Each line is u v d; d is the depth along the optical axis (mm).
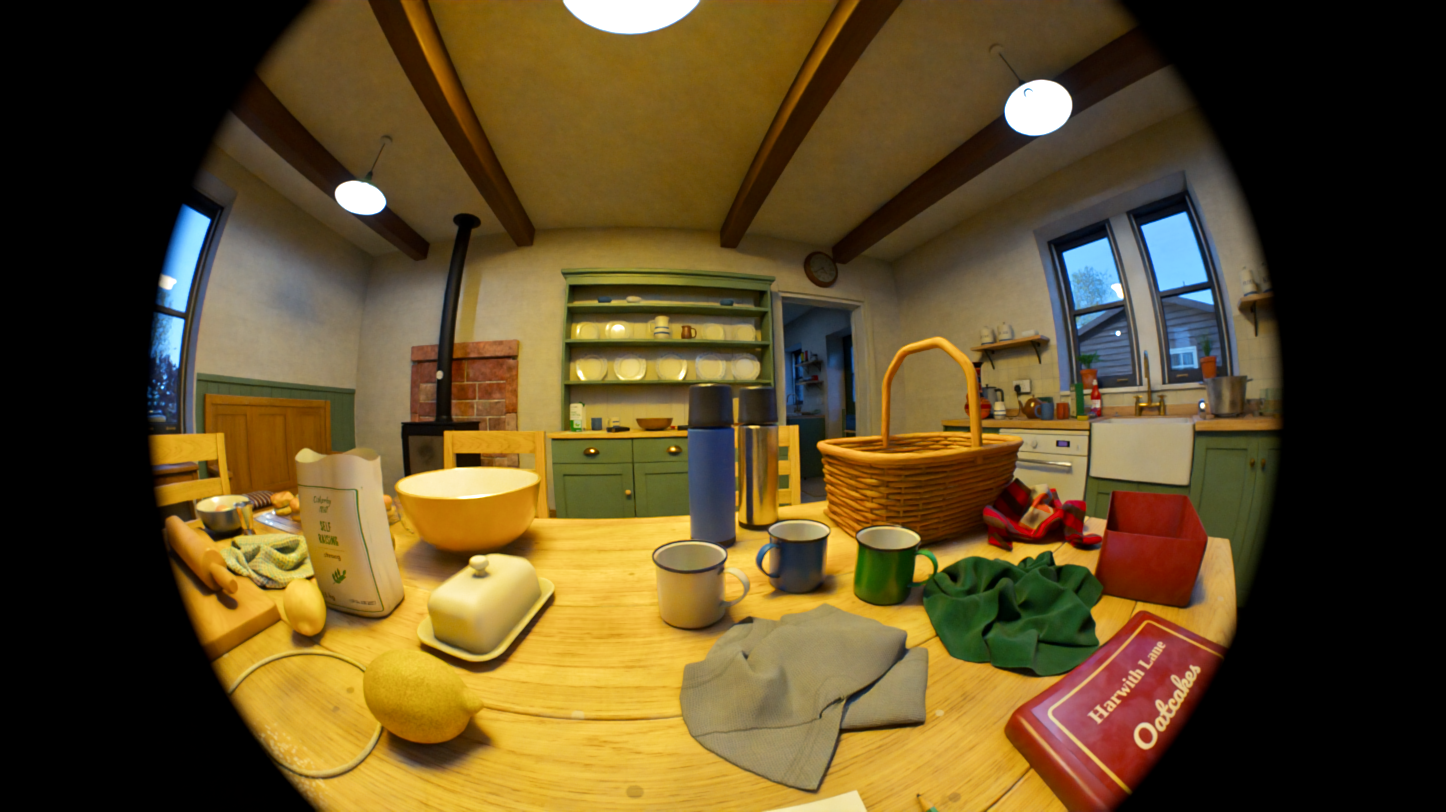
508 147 1366
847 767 121
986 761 79
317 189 816
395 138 897
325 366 1498
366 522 217
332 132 539
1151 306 749
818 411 4731
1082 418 994
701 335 2617
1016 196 1513
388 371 2037
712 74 1089
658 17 443
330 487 188
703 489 547
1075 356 1458
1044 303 1501
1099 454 850
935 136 1281
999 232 1767
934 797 71
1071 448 1016
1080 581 192
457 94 798
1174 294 554
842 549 509
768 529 427
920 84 944
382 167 1046
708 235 2699
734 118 1402
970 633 220
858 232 2495
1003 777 58
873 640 234
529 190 1838
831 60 840
